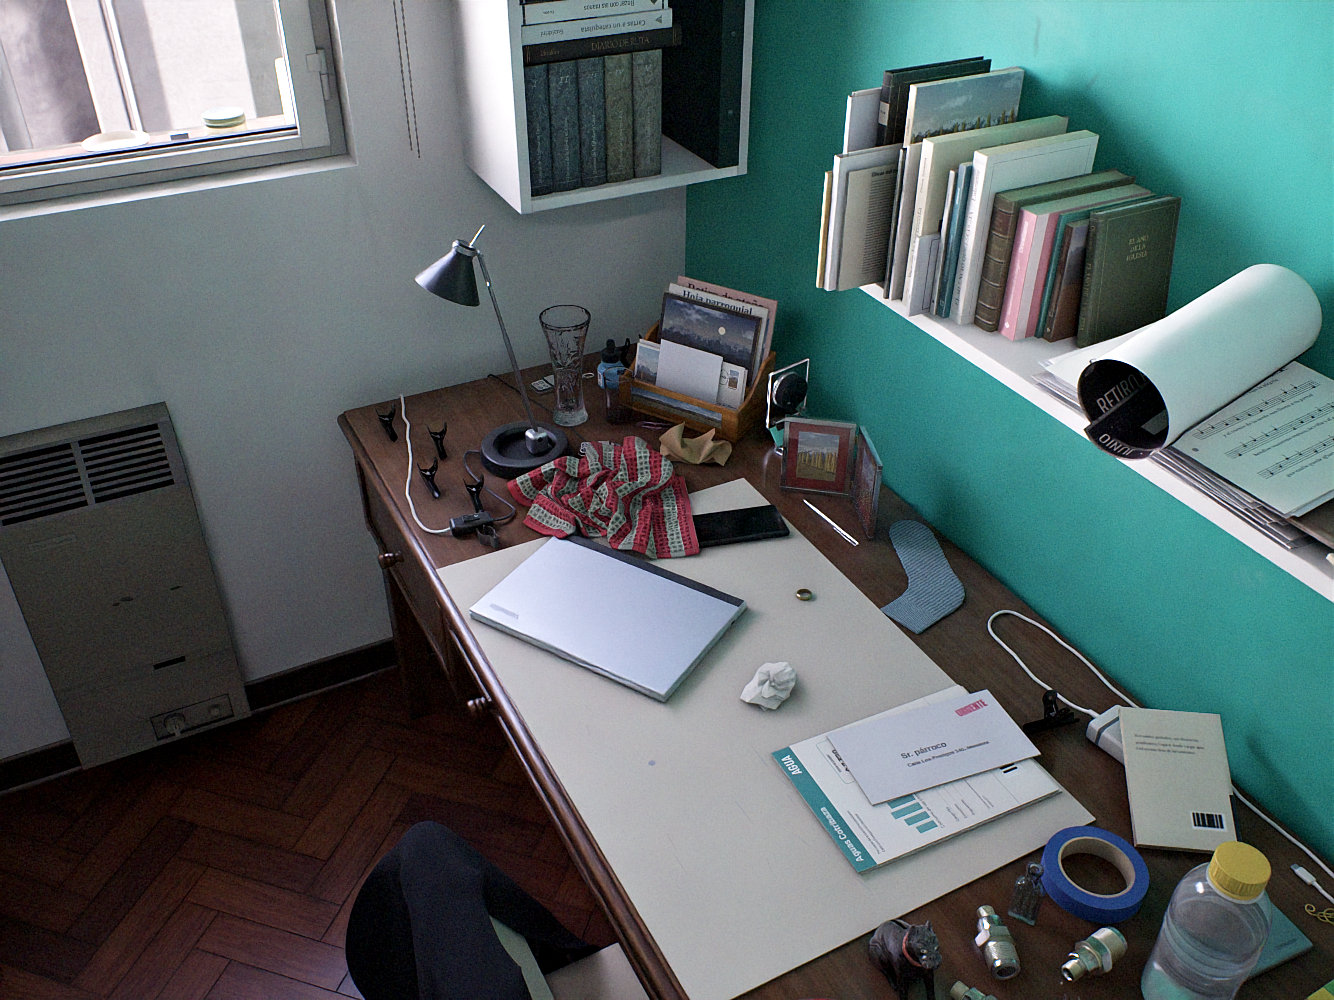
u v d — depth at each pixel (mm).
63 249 1917
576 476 1946
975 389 1751
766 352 2113
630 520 1869
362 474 2178
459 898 1236
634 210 2369
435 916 1228
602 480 1939
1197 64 1277
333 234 2110
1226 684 1468
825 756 1479
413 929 1300
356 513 2431
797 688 1585
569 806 1432
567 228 2320
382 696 2600
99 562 2077
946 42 1614
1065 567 1676
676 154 2136
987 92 1421
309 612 2503
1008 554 1783
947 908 1310
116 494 2105
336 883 2202
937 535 1870
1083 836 1360
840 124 1878
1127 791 1447
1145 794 1404
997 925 1255
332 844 2275
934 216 1387
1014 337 1381
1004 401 1700
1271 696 1410
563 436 2055
